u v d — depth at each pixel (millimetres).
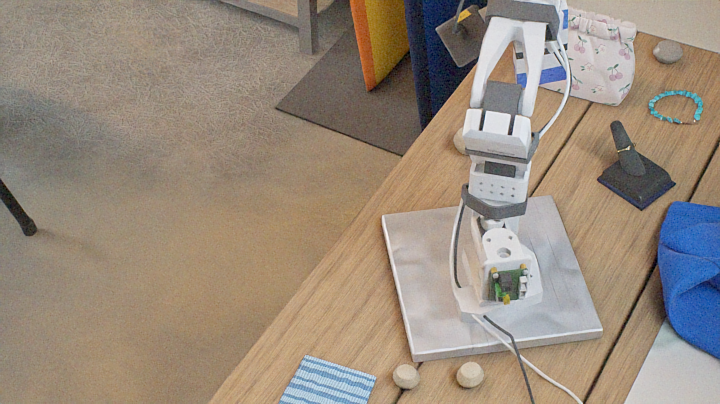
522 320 1074
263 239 2394
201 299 2281
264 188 2501
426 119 2551
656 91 1328
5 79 2777
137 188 2506
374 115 2655
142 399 2114
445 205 1203
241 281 2313
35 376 2154
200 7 2976
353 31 2882
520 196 1059
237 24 2922
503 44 966
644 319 1092
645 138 1272
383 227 1170
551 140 1272
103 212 2455
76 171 2546
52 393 2126
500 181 1051
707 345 1050
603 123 1290
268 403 1030
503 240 1046
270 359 1065
